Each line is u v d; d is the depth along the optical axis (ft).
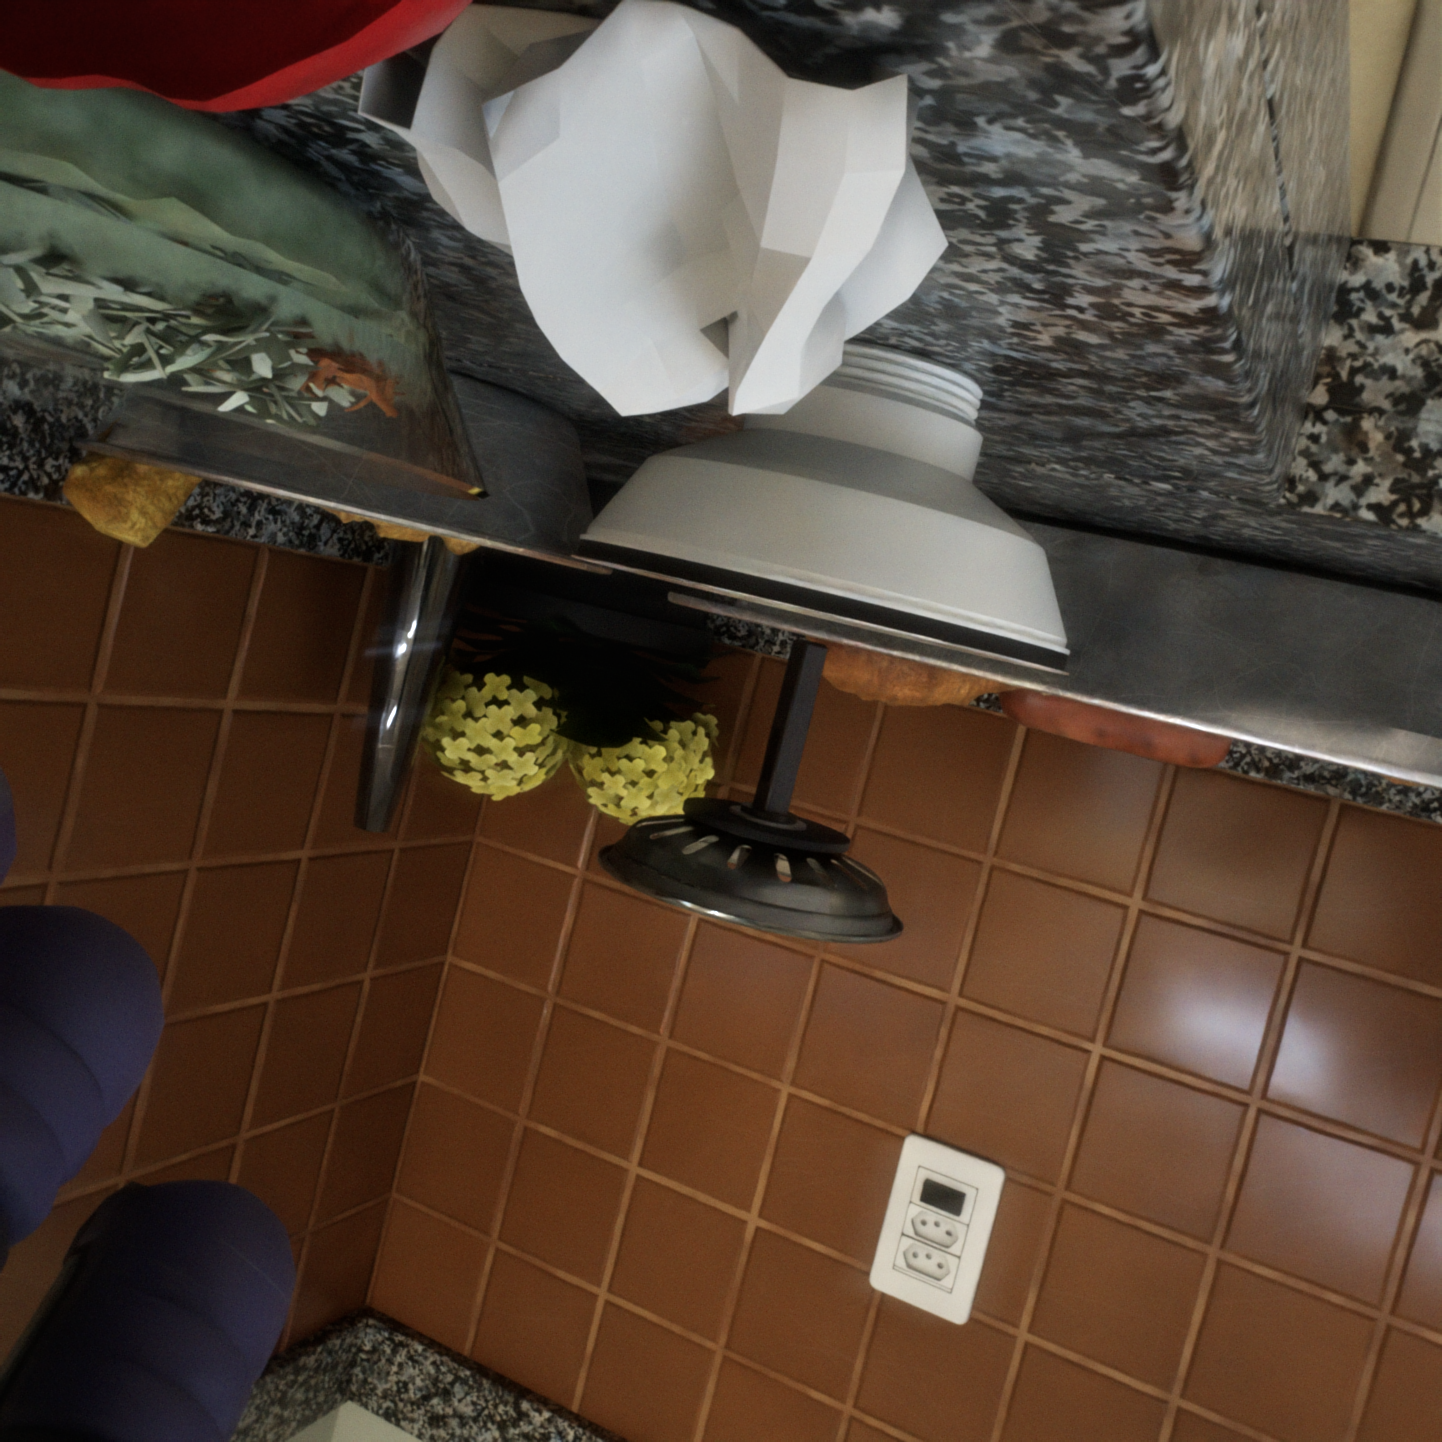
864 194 0.494
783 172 0.498
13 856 0.234
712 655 3.274
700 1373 3.562
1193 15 0.485
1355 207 1.455
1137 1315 3.152
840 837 1.063
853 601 0.874
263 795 3.089
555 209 0.535
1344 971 3.016
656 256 0.593
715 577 0.890
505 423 1.730
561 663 2.989
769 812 1.051
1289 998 3.057
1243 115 0.617
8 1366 0.273
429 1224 3.899
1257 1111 3.072
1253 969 3.088
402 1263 3.929
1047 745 3.286
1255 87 0.627
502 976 3.841
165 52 0.327
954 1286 3.291
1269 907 3.080
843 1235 3.429
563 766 3.794
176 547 2.704
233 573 2.852
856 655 1.874
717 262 0.606
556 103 0.512
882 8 0.457
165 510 1.715
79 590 2.529
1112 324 0.776
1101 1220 3.192
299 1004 3.378
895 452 0.966
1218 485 1.221
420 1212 3.913
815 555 0.882
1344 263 1.229
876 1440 3.375
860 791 3.461
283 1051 3.367
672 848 0.996
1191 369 0.835
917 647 1.743
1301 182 0.844
